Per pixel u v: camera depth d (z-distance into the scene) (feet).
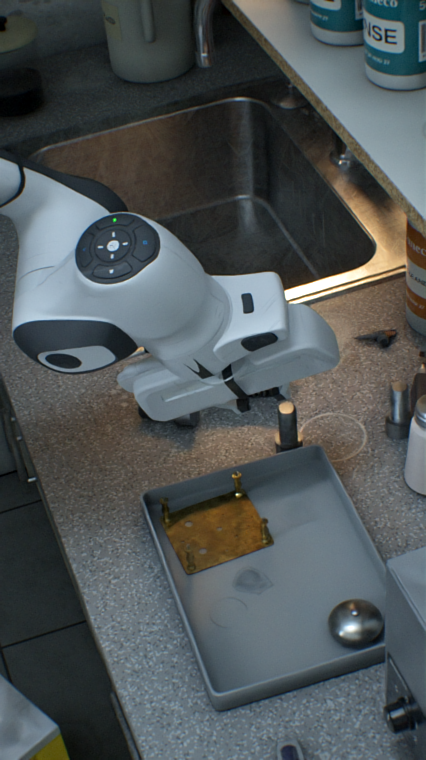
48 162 6.333
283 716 3.863
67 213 3.816
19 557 8.341
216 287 3.828
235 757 3.773
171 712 3.910
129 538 4.437
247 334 3.824
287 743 3.771
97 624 4.181
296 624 4.093
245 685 3.943
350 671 3.946
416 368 4.918
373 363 4.961
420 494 4.458
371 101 3.991
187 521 4.446
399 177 3.677
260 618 4.124
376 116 3.925
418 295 4.926
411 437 4.340
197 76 6.672
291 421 4.525
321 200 5.979
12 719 4.398
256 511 4.447
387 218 5.612
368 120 3.912
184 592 4.229
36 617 7.973
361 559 4.260
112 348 3.712
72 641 7.817
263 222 6.625
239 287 3.900
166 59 6.577
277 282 3.898
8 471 8.886
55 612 7.990
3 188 3.702
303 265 6.338
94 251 3.552
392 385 4.554
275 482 4.546
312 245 6.247
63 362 3.794
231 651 4.041
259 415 4.813
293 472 4.572
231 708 3.901
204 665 4.011
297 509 4.445
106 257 3.532
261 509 4.461
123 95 6.599
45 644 7.817
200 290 3.686
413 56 3.925
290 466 4.585
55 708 7.470
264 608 4.152
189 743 3.823
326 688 3.921
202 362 3.860
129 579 4.306
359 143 3.825
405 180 3.663
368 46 3.982
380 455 4.609
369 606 4.025
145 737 3.852
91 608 4.231
